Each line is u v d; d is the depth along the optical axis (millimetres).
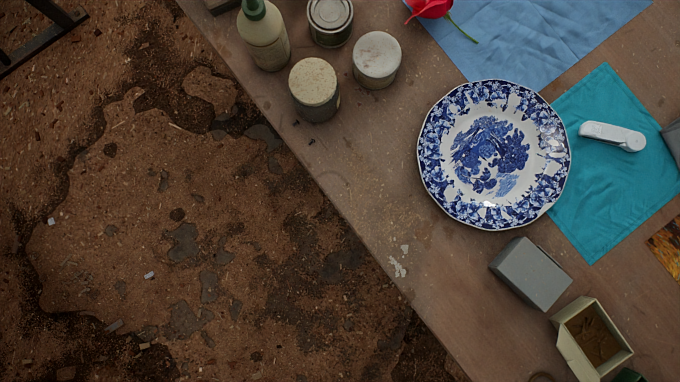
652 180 812
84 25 1604
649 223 805
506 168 804
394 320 1527
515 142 809
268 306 1527
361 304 1531
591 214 805
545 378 776
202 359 1508
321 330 1521
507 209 786
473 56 833
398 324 1525
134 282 1531
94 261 1537
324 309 1528
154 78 1605
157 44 1618
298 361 1510
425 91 826
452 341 781
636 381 732
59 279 1530
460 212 782
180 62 1612
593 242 800
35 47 1571
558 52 835
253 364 1507
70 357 1504
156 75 1606
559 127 796
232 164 1576
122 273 1534
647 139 820
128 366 1500
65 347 1503
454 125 808
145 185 1565
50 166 1566
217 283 1534
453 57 832
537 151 804
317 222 1558
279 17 705
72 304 1522
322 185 807
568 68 832
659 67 835
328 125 818
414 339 1520
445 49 833
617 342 763
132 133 1584
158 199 1561
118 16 1627
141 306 1523
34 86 1580
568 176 812
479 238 800
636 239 802
